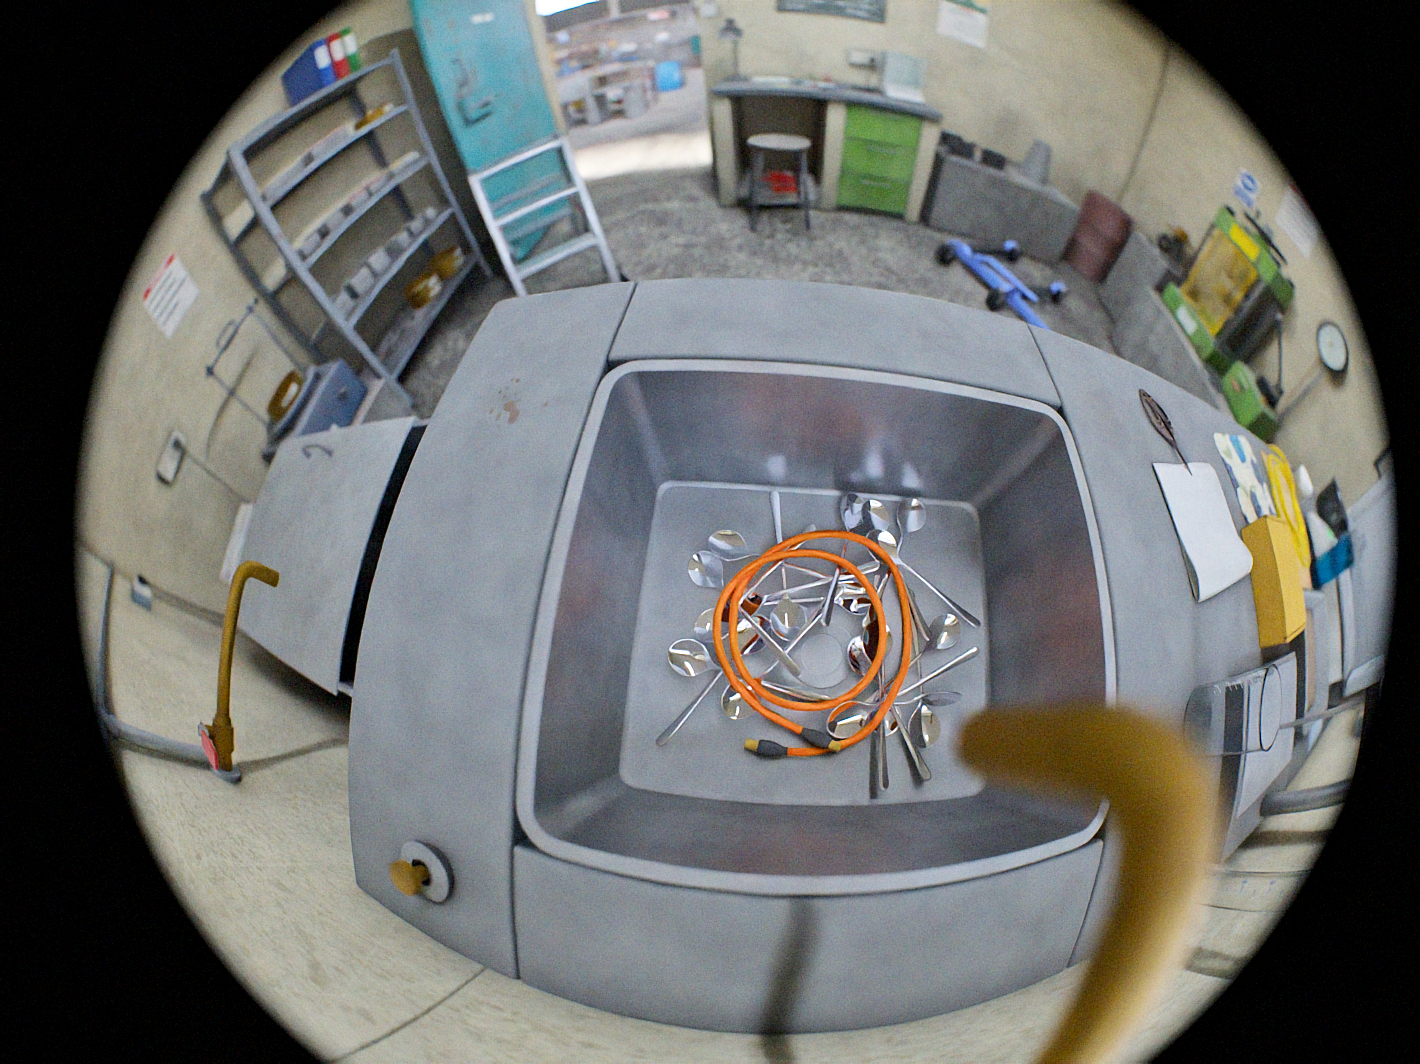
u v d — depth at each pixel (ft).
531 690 0.753
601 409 0.996
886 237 5.854
